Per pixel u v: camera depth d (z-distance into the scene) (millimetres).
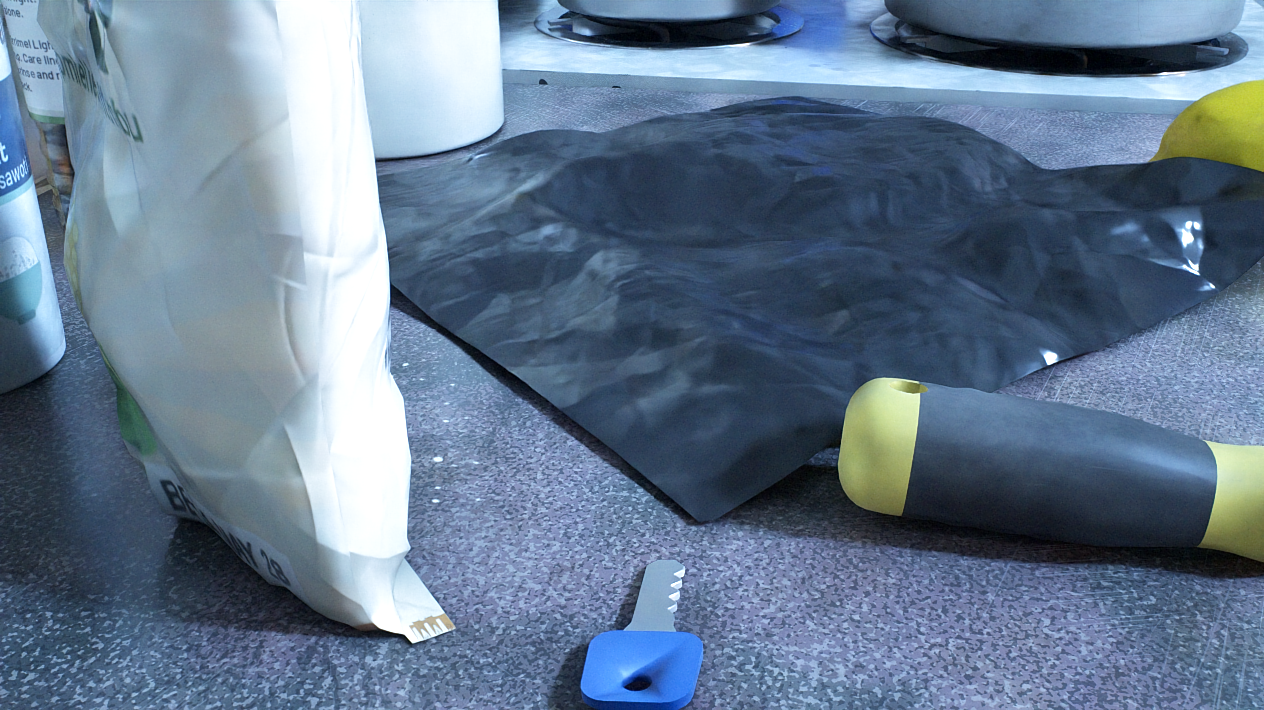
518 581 260
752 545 271
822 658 237
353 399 226
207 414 230
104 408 331
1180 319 379
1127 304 378
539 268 395
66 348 366
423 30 515
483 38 543
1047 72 652
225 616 250
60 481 298
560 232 408
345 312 215
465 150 550
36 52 396
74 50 233
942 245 425
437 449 310
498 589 258
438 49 523
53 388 342
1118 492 253
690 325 344
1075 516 257
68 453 310
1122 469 253
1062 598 254
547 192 439
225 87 187
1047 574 261
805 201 456
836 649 240
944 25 683
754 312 367
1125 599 253
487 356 359
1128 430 259
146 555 270
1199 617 248
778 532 276
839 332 358
